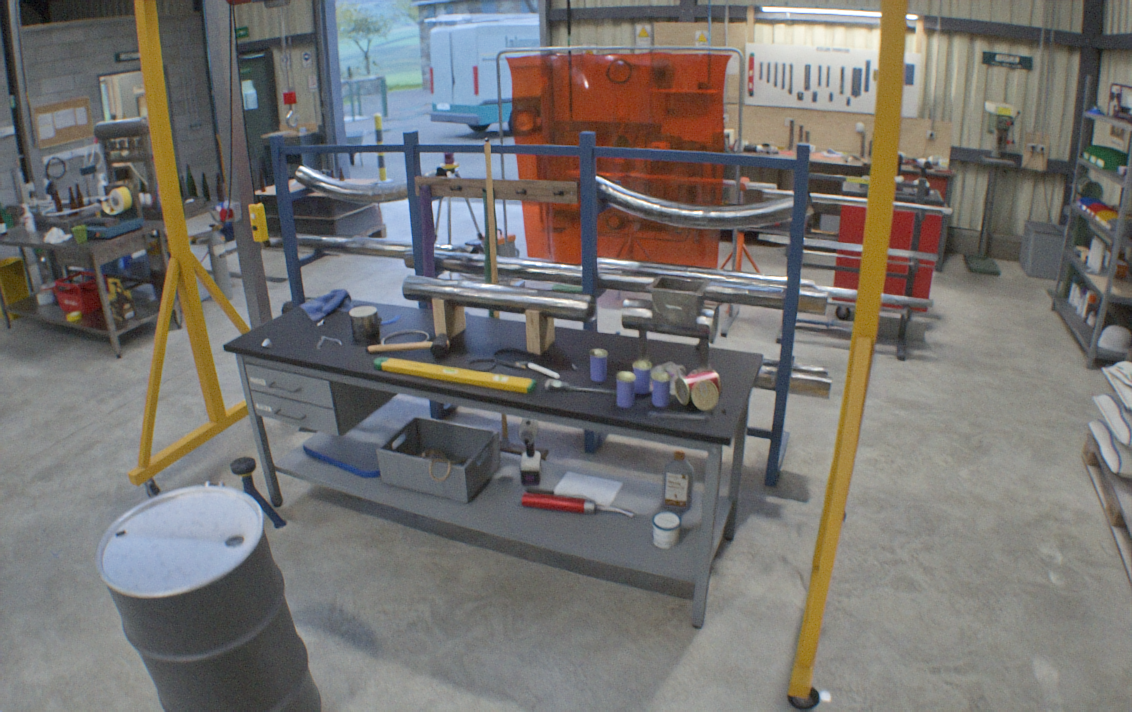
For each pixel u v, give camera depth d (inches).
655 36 271.10
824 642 88.36
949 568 99.30
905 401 149.47
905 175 228.69
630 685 83.96
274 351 103.51
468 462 106.14
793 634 90.24
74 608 92.63
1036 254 227.55
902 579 98.23
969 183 249.49
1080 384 152.97
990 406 145.44
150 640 61.27
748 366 94.89
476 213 325.74
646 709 80.33
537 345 99.45
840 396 152.86
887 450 131.56
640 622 94.19
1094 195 188.61
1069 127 225.56
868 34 244.82
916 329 178.93
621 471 129.12
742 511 116.57
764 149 246.06
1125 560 93.91
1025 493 114.98
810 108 264.22
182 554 64.85
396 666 87.09
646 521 102.66
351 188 142.00
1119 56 189.83
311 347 104.54
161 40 333.71
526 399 87.84
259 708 68.39
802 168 100.29
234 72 135.21
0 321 216.75
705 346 92.54
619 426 83.20
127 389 163.73
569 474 114.61
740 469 103.96
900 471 124.66
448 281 103.80
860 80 246.77
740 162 104.28
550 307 97.22
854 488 120.73
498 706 81.28
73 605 93.21
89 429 144.67
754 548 107.57
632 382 84.11
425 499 108.79
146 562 63.35
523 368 96.07
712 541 86.28
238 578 63.76
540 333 98.99
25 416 150.18
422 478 108.63
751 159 103.44
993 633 85.89
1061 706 72.42
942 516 111.32
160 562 63.50
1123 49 184.82
